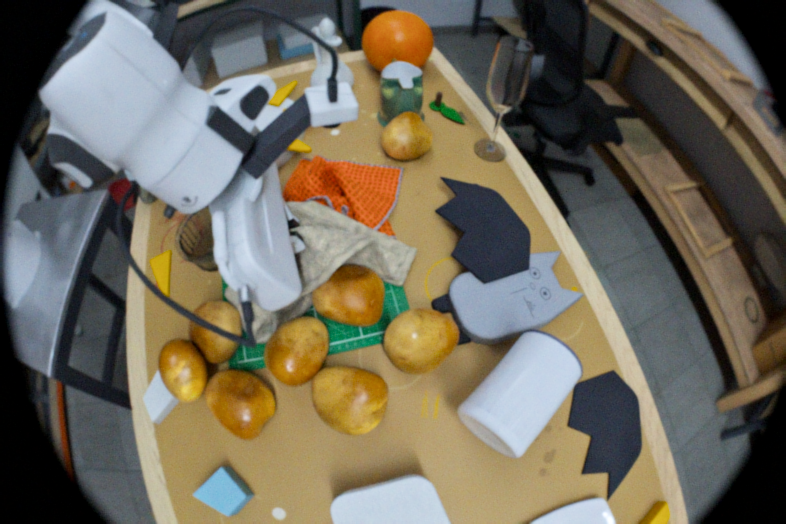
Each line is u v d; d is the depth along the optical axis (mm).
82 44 115
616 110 1021
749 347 928
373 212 495
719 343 1194
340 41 584
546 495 334
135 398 368
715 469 875
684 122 1468
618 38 1652
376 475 351
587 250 1440
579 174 1672
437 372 417
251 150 277
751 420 815
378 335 436
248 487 330
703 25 1031
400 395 402
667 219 1303
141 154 190
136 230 509
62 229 483
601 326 447
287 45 1753
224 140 238
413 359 365
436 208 540
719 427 980
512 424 282
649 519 282
